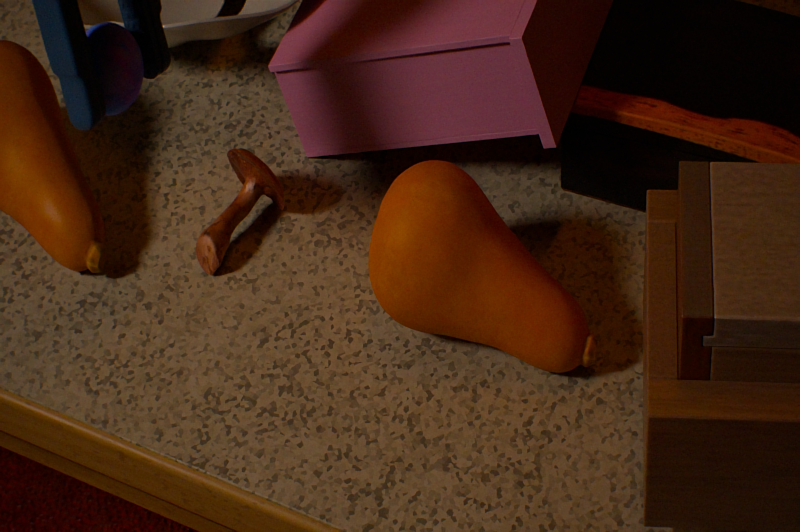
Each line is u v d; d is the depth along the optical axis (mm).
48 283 1078
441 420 1007
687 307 876
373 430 1006
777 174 922
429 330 1020
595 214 1088
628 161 1072
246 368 1035
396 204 1005
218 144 1136
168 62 1014
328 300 1060
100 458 1022
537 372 1023
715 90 1061
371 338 1043
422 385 1022
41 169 1068
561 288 1012
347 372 1029
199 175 1122
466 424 1005
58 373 1039
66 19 960
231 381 1030
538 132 1041
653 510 915
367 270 1072
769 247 895
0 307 1069
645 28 1095
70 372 1039
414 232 998
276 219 1098
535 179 1106
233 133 1141
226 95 1160
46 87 1090
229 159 1096
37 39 1198
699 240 900
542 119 1036
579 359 1009
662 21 1097
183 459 1001
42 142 1073
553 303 1003
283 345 1043
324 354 1038
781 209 909
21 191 1069
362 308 1055
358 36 1076
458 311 1005
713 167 927
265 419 1014
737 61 1074
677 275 926
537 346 1004
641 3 1108
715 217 908
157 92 1165
